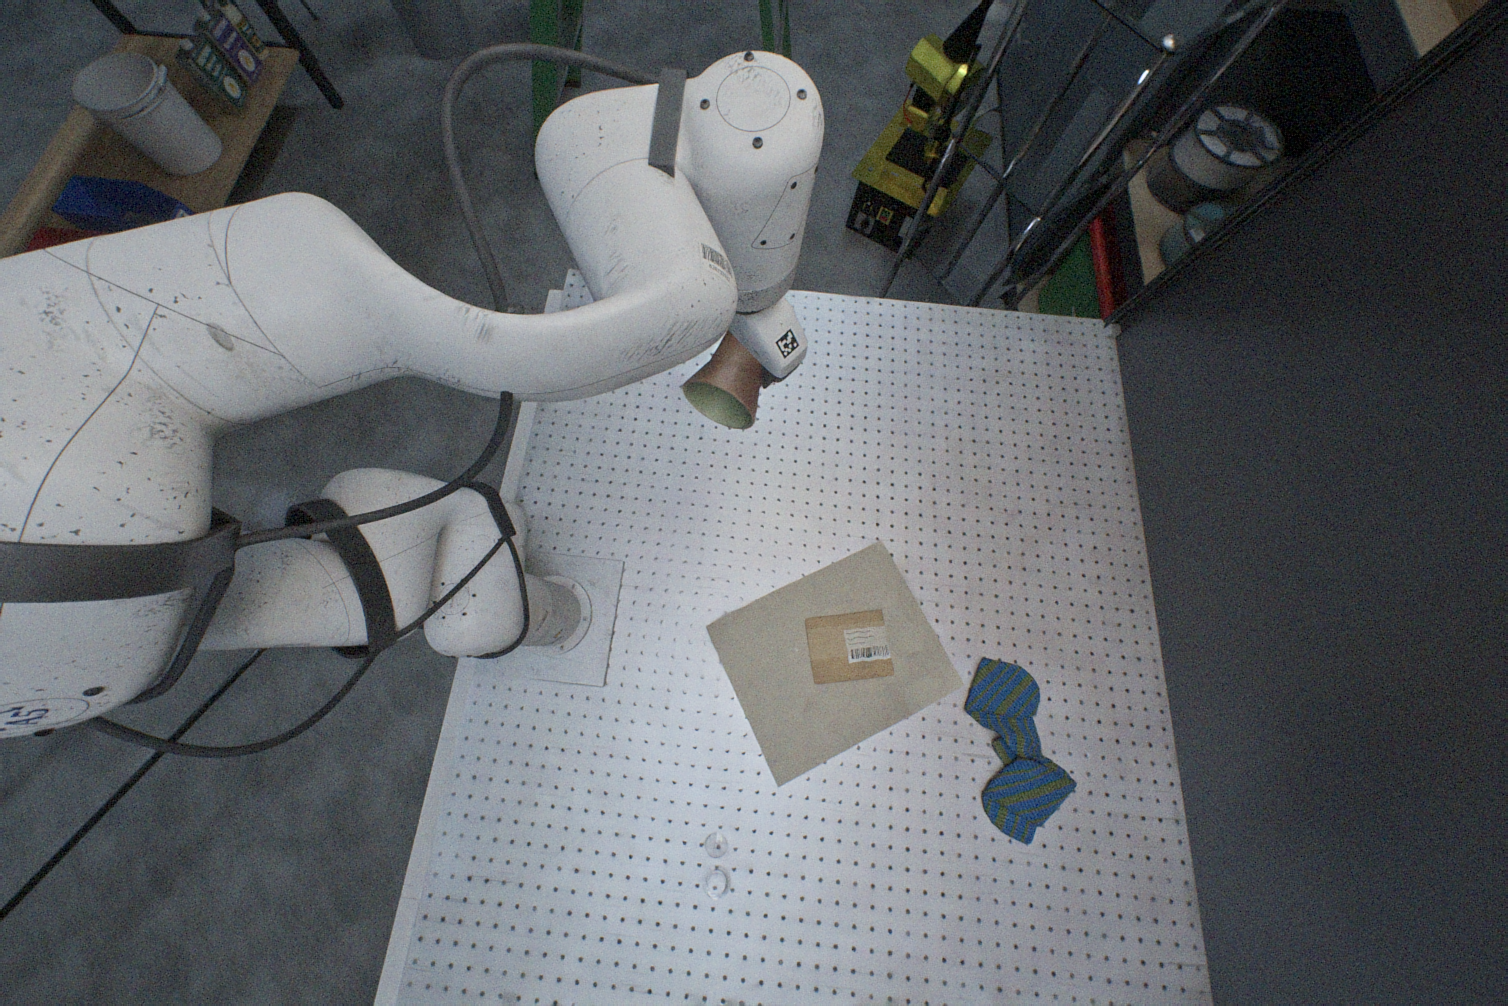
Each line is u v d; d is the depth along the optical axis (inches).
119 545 6.89
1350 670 21.63
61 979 47.85
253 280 7.60
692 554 32.44
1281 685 24.18
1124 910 26.96
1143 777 28.85
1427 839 18.84
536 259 72.82
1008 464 34.44
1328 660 22.44
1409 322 20.88
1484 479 18.35
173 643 9.35
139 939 48.81
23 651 7.39
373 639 15.72
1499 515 17.90
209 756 11.55
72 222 59.27
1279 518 25.03
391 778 53.06
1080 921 26.80
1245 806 25.21
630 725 29.44
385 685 55.75
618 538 32.71
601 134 9.18
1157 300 33.92
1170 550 30.96
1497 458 18.09
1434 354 20.02
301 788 52.72
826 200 76.47
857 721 29.58
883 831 27.96
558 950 26.25
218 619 12.65
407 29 81.42
